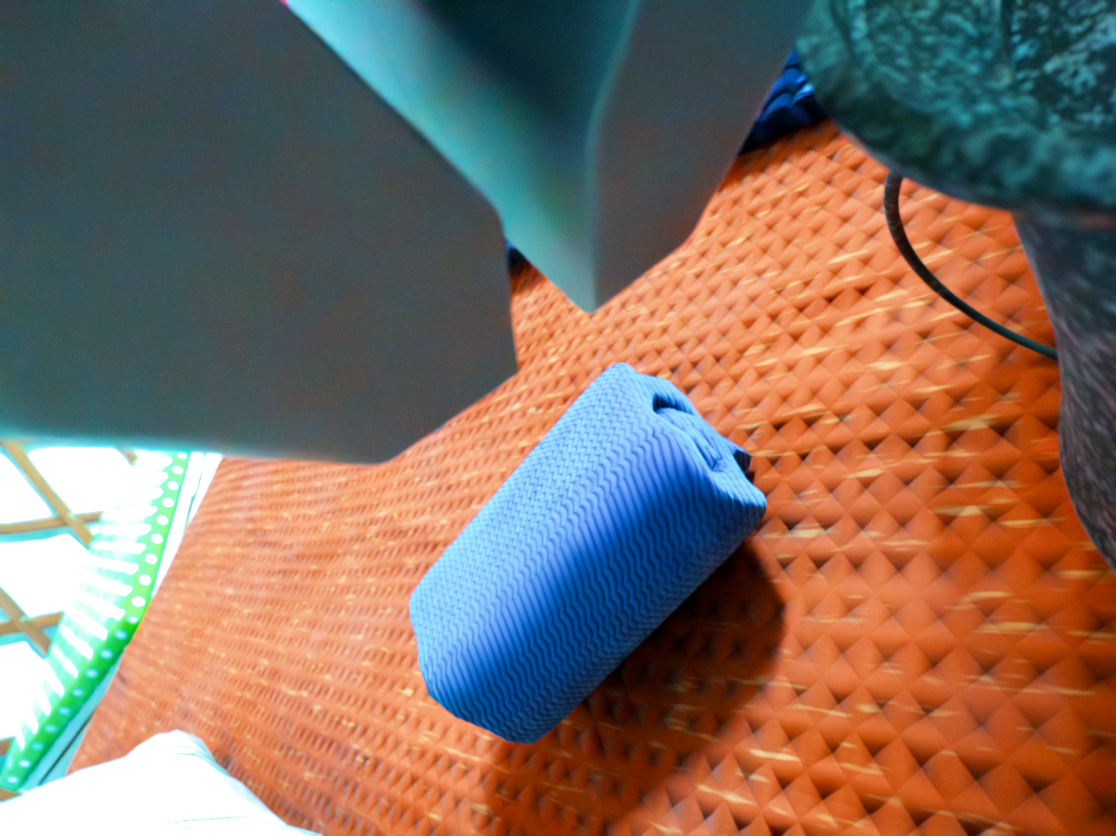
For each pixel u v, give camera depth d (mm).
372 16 70
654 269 296
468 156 73
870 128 52
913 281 197
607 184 54
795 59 266
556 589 172
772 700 173
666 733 191
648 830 182
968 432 167
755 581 192
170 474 1679
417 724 276
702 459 168
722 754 176
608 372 184
